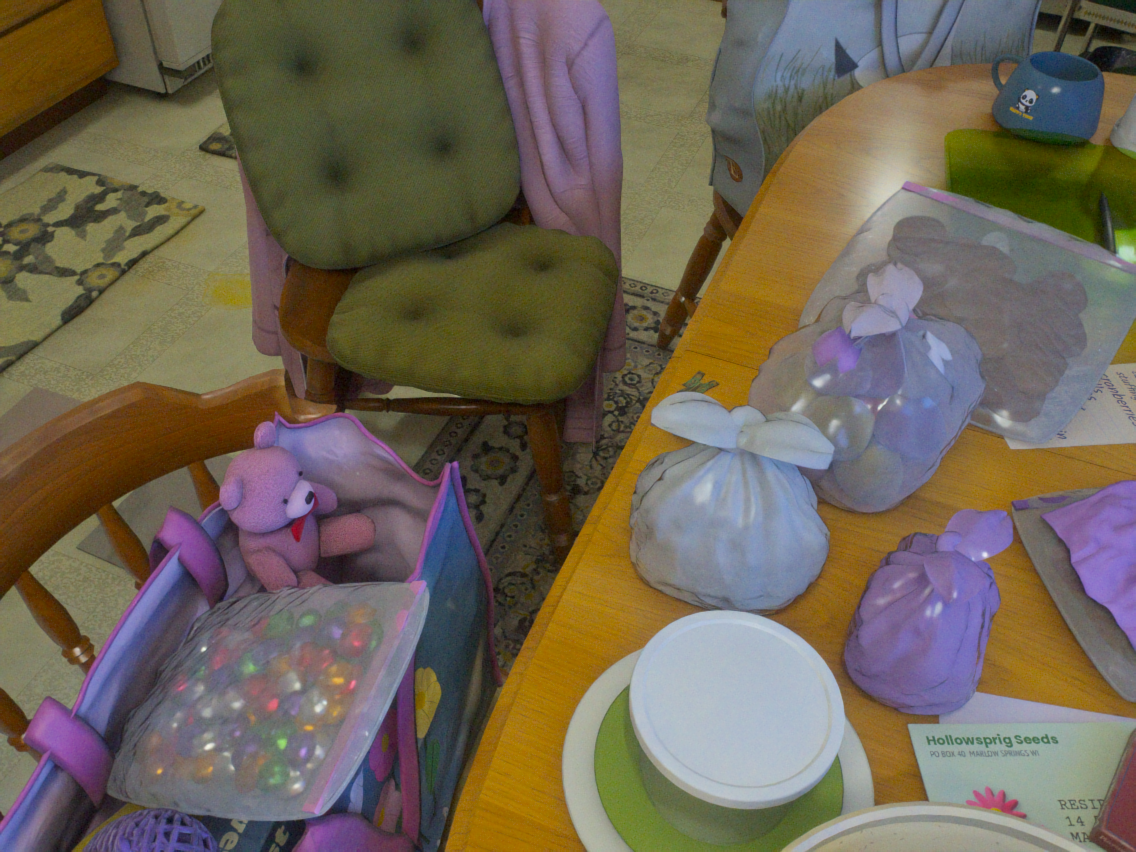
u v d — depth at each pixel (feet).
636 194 8.471
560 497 5.352
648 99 9.658
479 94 4.764
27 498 2.579
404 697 2.341
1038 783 2.167
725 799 1.793
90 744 2.066
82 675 5.155
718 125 5.028
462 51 4.741
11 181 8.385
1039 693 2.343
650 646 2.007
